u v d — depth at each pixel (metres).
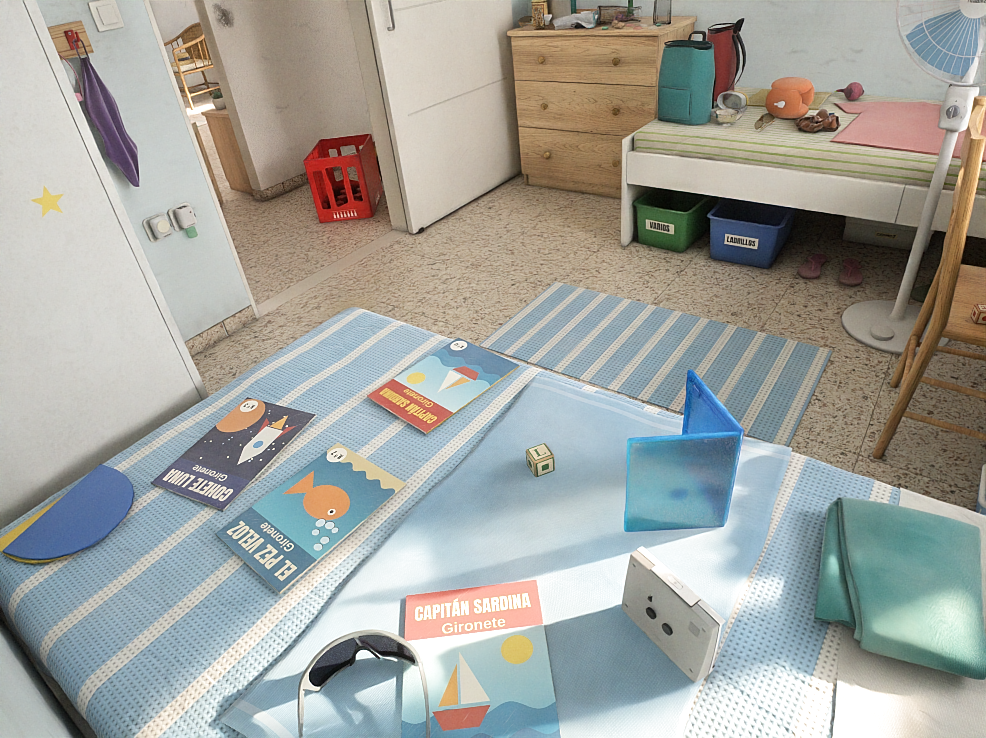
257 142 3.560
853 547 0.747
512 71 3.291
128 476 1.038
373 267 2.791
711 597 0.744
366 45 2.601
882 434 1.523
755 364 1.928
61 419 1.116
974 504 1.409
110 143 1.832
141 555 0.892
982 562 0.740
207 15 3.119
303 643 0.748
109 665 0.750
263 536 0.892
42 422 1.090
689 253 2.595
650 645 0.703
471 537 0.859
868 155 1.980
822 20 2.563
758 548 0.793
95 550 0.909
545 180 3.384
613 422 1.022
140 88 1.904
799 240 2.597
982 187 1.821
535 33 2.912
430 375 1.178
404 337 1.311
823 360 1.909
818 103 2.487
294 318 2.479
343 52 3.852
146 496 0.991
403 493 0.948
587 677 0.681
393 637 0.686
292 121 3.705
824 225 2.693
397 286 2.614
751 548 0.795
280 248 3.088
